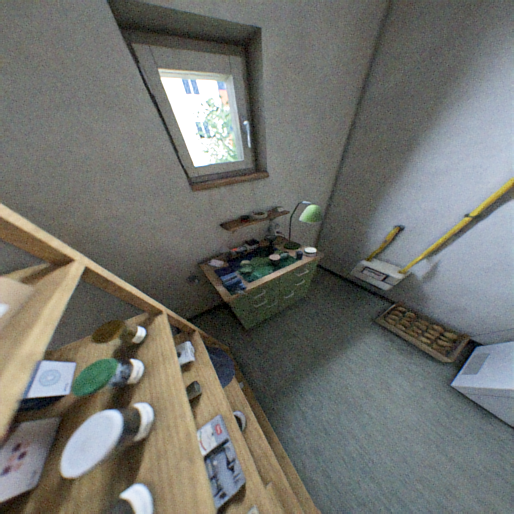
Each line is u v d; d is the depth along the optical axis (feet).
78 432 0.736
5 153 1.478
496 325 3.209
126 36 1.572
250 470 1.293
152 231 2.647
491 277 2.883
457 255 3.081
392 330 4.124
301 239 5.312
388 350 3.825
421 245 3.455
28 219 1.838
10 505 0.769
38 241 0.822
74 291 2.258
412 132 2.661
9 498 0.730
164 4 1.380
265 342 4.313
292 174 3.308
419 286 3.972
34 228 0.826
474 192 2.504
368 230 4.200
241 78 2.142
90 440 0.709
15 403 0.403
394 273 3.803
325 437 2.785
